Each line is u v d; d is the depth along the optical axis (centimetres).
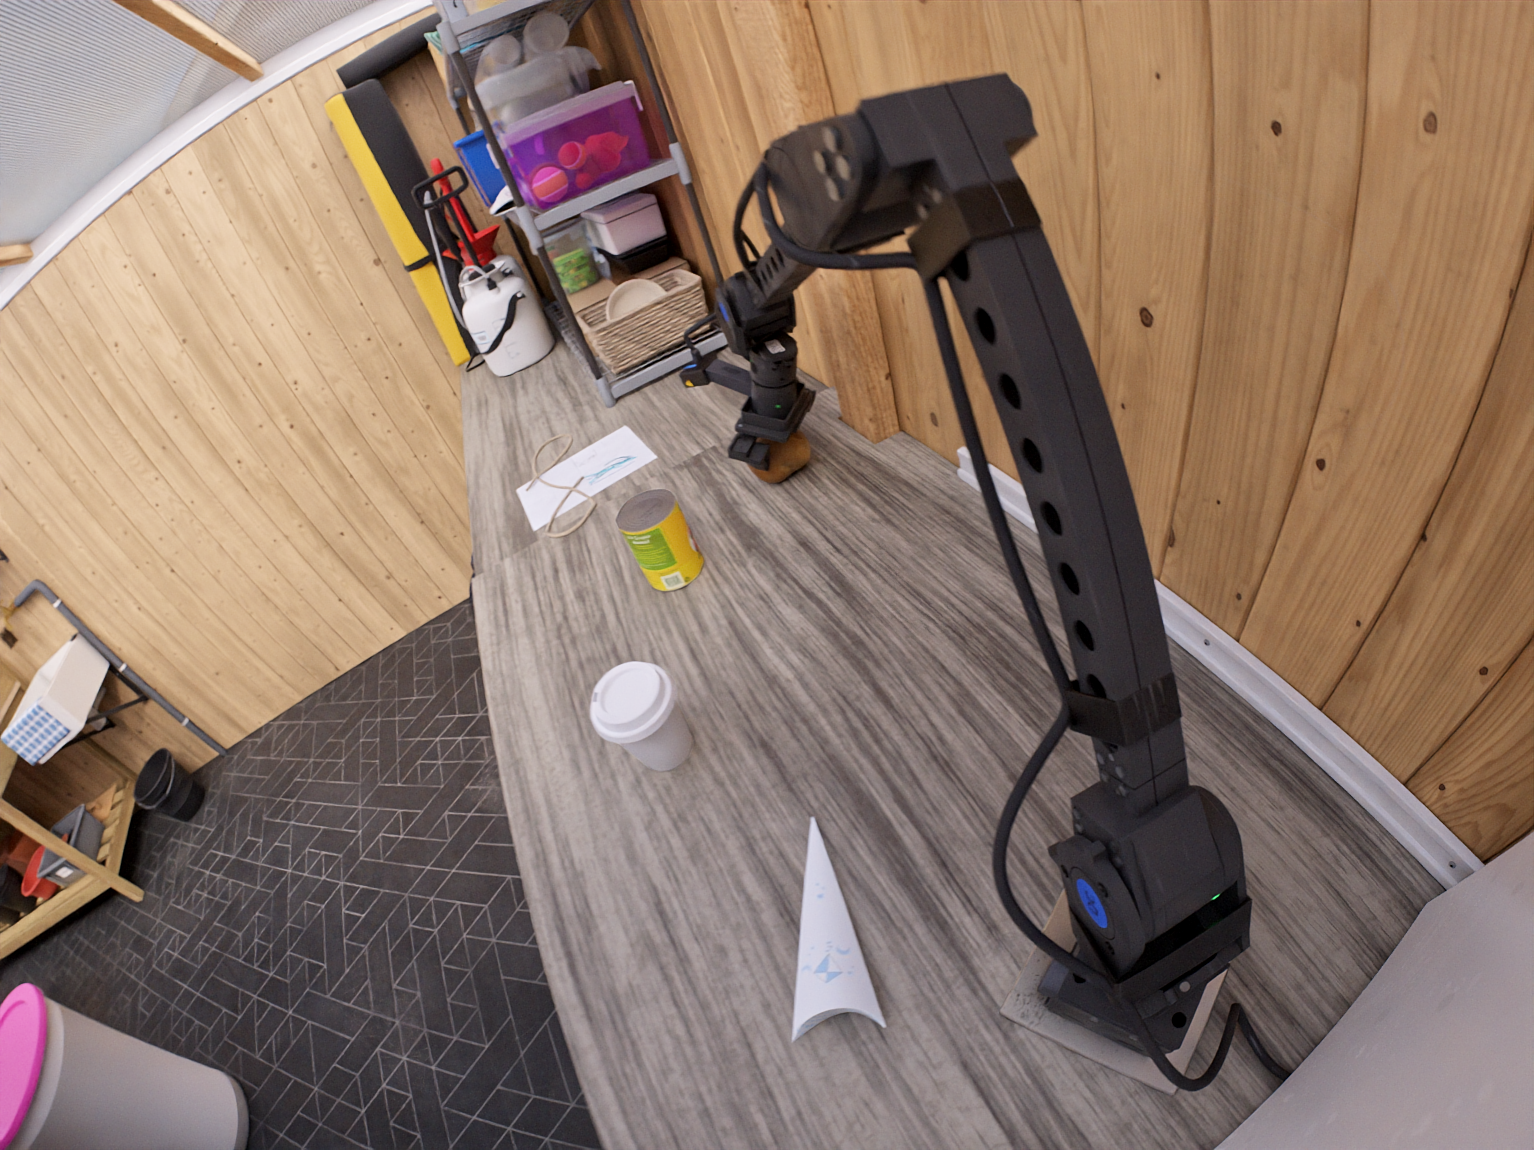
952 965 40.7
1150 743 24.9
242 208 134.7
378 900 155.6
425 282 164.8
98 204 106.3
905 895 45.6
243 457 174.7
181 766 200.8
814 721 59.4
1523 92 10.8
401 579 229.6
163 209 120.3
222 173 125.4
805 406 83.2
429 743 196.1
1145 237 36.9
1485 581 23.2
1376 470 28.6
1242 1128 24.0
